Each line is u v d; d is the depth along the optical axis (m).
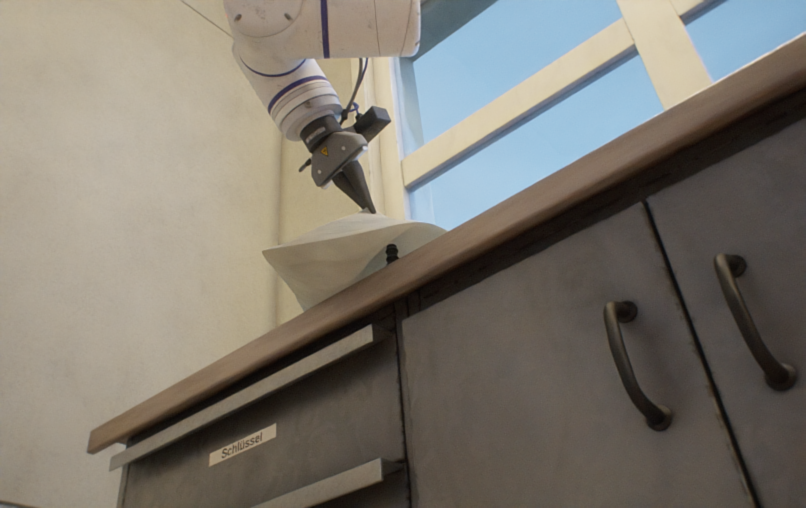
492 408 0.684
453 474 0.681
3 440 1.426
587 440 0.606
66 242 1.746
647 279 0.634
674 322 0.600
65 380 1.581
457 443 0.693
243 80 2.629
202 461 0.986
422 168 2.110
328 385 0.882
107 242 1.837
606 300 0.652
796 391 0.516
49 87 1.932
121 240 1.874
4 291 1.571
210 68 2.512
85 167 1.897
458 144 2.048
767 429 0.518
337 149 1.050
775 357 0.535
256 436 0.931
